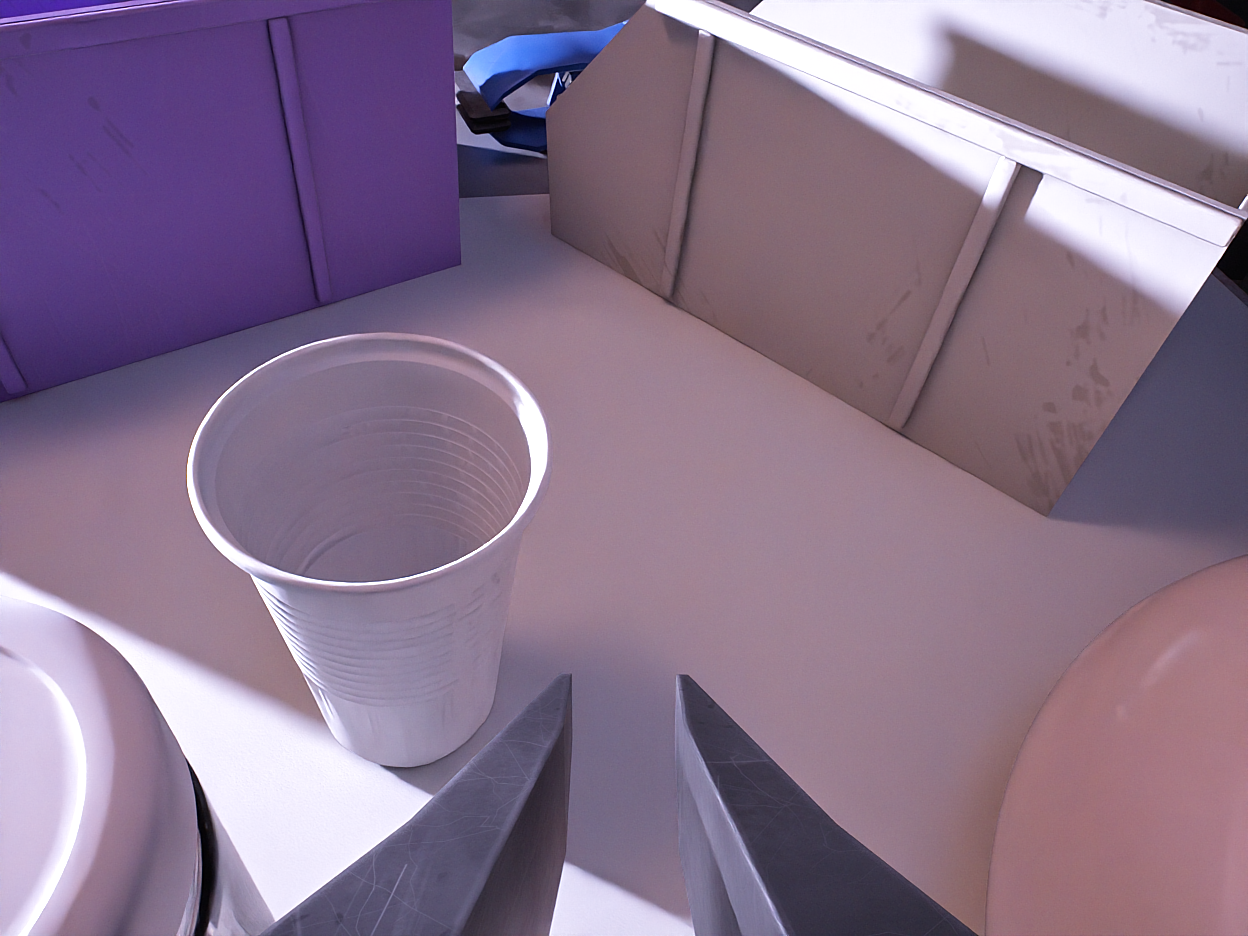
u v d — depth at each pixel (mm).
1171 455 351
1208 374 388
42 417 312
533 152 466
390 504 238
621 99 347
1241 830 182
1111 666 220
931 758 257
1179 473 345
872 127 289
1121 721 204
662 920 221
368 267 366
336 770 239
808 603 289
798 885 76
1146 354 271
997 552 310
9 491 290
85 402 319
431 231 372
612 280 395
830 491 322
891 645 281
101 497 292
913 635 284
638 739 252
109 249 302
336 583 161
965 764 256
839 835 84
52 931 93
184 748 239
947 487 329
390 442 225
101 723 109
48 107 266
